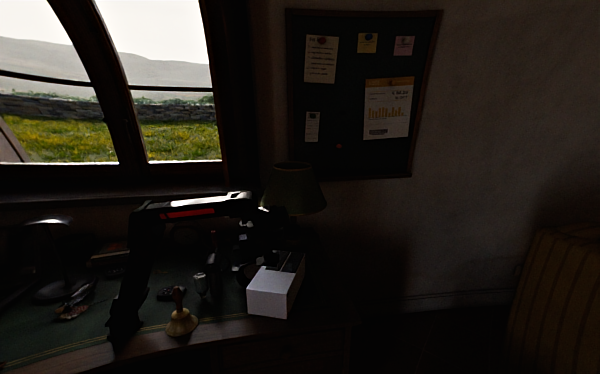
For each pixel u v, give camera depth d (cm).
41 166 136.5
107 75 125.5
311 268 116.8
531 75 141.4
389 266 174.9
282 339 91.6
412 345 168.2
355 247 165.1
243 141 145.8
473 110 143.3
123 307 81.5
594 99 151.6
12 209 124.4
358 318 91.5
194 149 735.3
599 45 141.5
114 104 129.7
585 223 101.5
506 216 173.8
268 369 95.5
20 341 90.1
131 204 133.6
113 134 135.2
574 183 171.0
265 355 92.9
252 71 126.8
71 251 123.5
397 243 168.9
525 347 117.2
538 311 109.1
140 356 81.0
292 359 95.7
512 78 140.3
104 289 106.3
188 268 117.2
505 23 130.4
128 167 140.9
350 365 155.8
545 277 104.3
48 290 107.0
